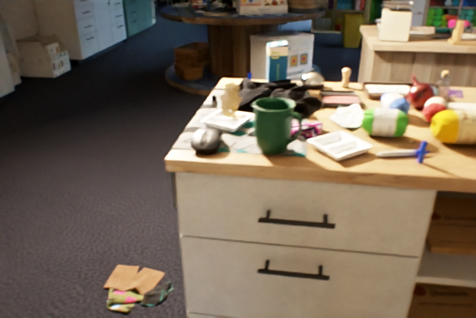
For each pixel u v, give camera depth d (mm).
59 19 5252
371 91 1323
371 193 904
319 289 1043
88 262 2008
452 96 1288
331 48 6263
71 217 2352
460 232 1133
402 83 1375
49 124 3637
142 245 2122
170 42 6826
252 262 1041
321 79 1364
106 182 2707
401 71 2428
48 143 3273
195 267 1079
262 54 4251
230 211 985
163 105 4044
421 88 1152
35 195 2569
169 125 3579
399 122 973
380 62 2426
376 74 2459
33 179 2752
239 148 969
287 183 927
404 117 978
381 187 894
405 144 979
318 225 910
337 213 939
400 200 900
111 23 6170
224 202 977
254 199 960
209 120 1099
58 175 2799
